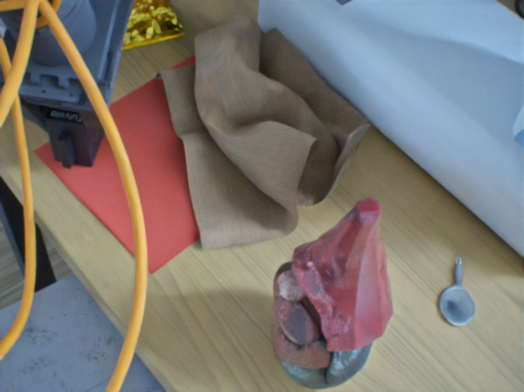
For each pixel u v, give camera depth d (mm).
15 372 545
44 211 561
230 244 550
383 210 588
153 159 599
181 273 538
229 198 579
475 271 559
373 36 601
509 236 559
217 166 592
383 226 578
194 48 684
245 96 589
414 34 607
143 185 582
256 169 555
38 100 492
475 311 538
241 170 569
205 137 602
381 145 629
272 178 547
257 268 546
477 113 557
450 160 571
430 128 571
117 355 561
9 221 913
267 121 616
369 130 639
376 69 590
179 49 682
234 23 617
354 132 580
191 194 577
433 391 497
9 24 424
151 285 530
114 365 556
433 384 500
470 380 504
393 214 586
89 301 587
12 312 575
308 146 536
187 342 506
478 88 574
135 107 632
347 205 588
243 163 563
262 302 529
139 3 657
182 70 640
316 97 629
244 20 617
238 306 526
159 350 500
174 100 622
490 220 568
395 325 526
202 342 506
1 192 862
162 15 671
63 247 545
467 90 572
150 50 678
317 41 631
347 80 625
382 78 588
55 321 574
